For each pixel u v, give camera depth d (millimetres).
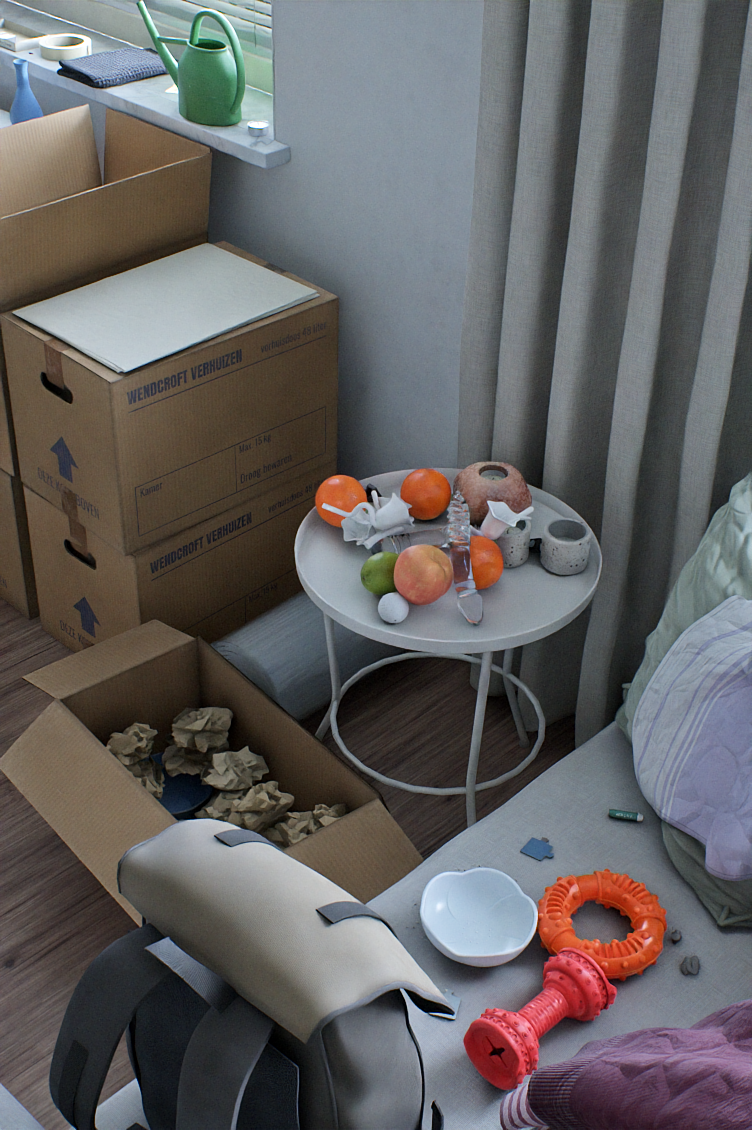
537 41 2056
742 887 1790
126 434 2424
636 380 2159
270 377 2596
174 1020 1336
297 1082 1235
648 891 1767
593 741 2066
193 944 1277
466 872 1786
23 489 2782
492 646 2060
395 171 2551
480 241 2340
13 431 2693
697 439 2151
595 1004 1618
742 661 1776
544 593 2185
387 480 2402
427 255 2577
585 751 2041
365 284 2719
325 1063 1244
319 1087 1257
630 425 2201
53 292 2629
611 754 2032
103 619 2715
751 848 1715
